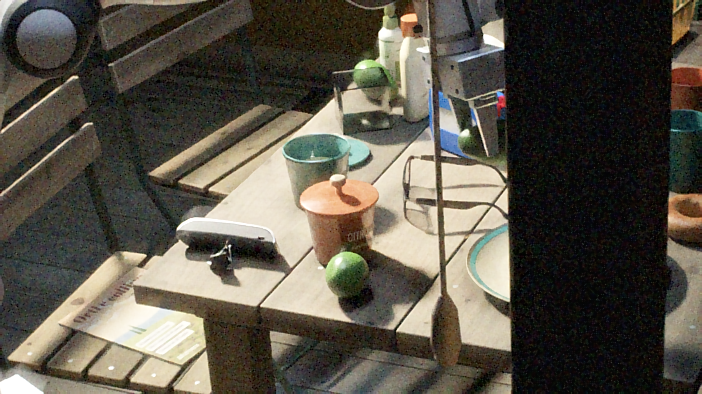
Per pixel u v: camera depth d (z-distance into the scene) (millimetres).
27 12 1793
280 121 3345
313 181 2289
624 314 1079
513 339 1125
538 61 1025
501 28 2925
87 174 2839
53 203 4121
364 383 3288
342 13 4580
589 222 1060
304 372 3339
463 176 2392
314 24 4634
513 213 1081
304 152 2358
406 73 2537
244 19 3362
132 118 4577
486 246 2159
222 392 2298
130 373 2525
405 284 2118
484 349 1972
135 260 2845
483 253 2144
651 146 1055
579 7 997
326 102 4369
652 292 1116
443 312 1290
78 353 2576
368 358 3374
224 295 2121
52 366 2546
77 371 2530
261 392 2300
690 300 2033
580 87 1021
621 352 1093
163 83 4797
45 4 1796
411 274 2140
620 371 1100
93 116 4609
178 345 2571
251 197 2374
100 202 2856
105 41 3039
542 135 1047
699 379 1896
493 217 2270
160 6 3156
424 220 2275
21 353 2585
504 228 2195
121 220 4011
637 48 994
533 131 1048
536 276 1095
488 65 1947
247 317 2106
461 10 1948
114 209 4068
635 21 986
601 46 1002
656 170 1078
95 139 2816
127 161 4321
